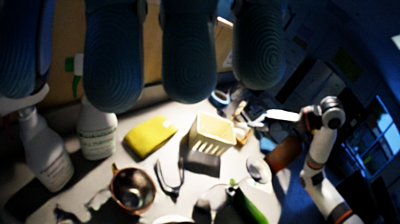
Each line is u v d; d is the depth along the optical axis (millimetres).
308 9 2965
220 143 474
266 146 651
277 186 534
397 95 1675
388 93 2077
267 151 641
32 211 118
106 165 313
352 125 2474
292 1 3136
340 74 2978
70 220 172
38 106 203
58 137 183
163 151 433
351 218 221
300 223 1450
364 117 2243
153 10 306
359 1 1034
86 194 236
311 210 1707
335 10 1894
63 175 202
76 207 201
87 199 230
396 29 649
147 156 390
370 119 2639
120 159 346
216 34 576
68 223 164
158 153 420
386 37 1003
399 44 764
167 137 446
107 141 290
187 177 407
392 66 1314
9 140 132
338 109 262
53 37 163
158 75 502
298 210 1621
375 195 1183
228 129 552
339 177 3059
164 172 385
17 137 154
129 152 375
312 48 3269
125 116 452
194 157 471
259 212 357
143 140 389
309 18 3044
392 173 2061
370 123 2652
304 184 446
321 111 305
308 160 411
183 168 423
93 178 272
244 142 601
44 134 141
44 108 222
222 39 636
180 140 495
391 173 2094
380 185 1186
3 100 57
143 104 510
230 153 559
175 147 465
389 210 959
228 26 582
